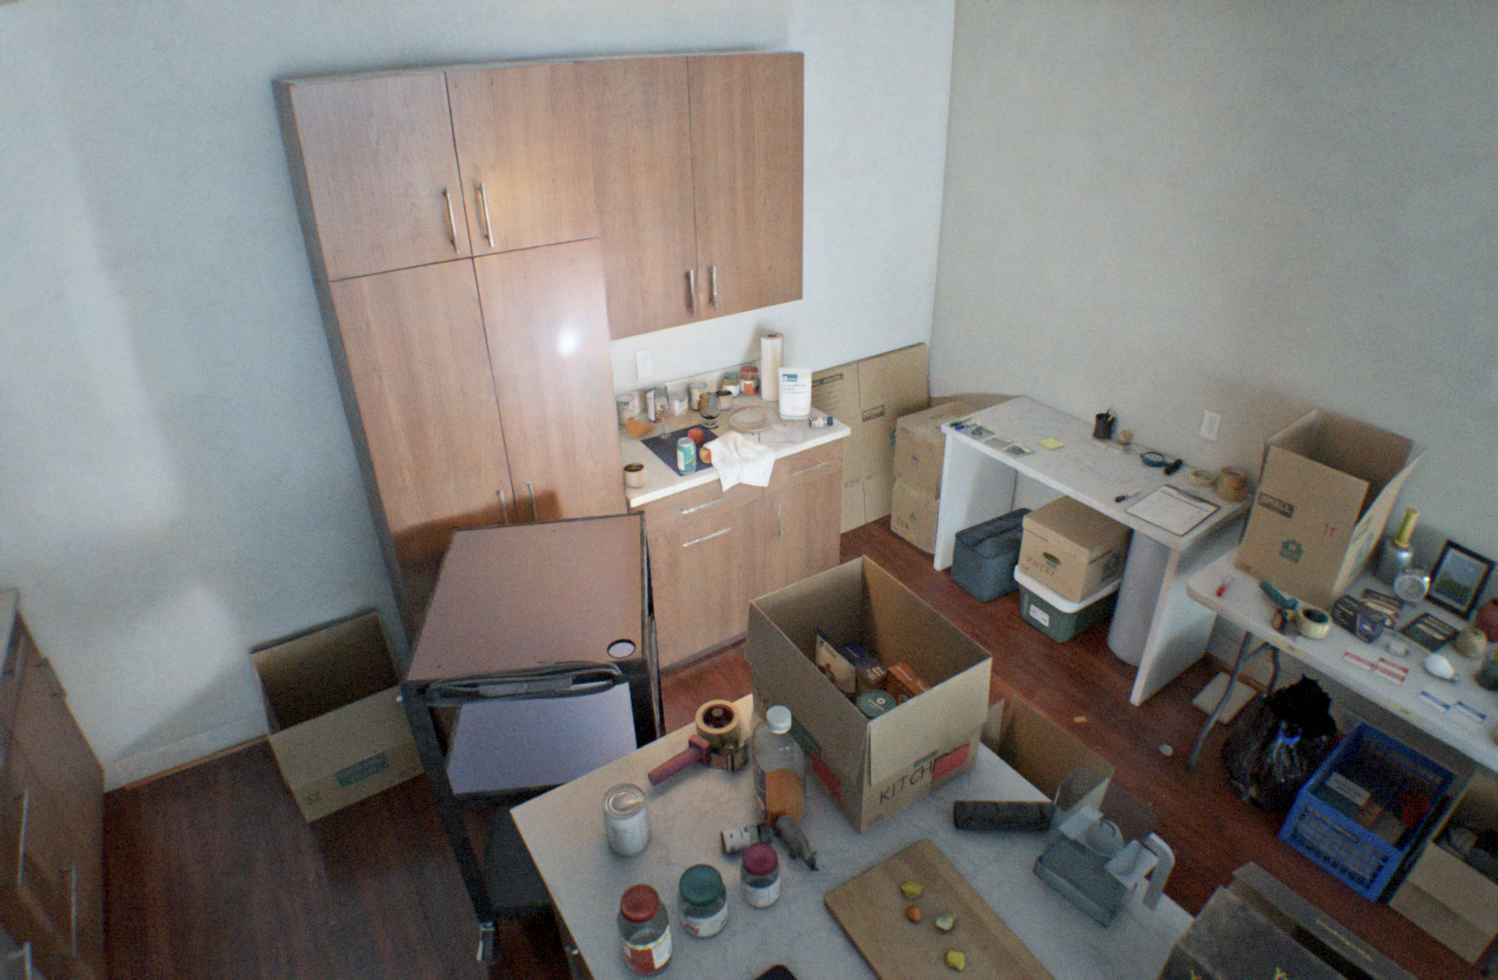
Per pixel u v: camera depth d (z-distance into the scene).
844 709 1.519
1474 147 2.119
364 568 3.002
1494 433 2.269
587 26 2.741
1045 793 2.069
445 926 2.333
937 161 3.872
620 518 2.422
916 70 3.602
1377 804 2.527
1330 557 2.388
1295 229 2.643
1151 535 2.833
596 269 2.436
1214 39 2.686
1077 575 3.257
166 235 2.259
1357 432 2.608
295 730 2.506
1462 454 2.365
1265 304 2.803
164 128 2.156
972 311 4.007
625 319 2.874
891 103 3.592
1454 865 2.061
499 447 2.470
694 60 2.663
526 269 2.315
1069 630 3.424
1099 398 3.518
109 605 2.513
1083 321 3.483
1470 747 1.927
